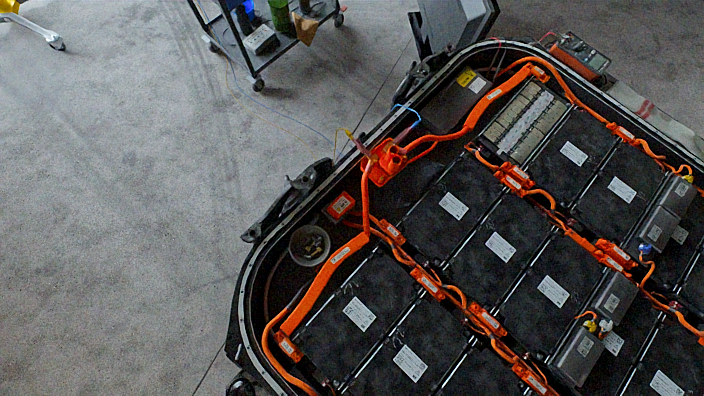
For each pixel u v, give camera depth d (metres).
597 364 0.769
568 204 0.904
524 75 1.019
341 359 0.751
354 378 0.739
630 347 0.784
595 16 2.289
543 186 0.909
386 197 0.992
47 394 1.445
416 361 0.756
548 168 0.927
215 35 1.874
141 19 2.119
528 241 0.857
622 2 2.343
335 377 0.752
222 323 1.567
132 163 1.804
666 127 1.006
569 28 2.244
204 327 1.558
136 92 1.947
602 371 0.765
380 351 0.760
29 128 1.845
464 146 0.975
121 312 1.563
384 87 2.029
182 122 1.896
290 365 0.838
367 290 0.802
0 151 1.795
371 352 0.789
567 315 0.802
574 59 1.027
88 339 1.521
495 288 0.816
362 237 0.840
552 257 0.846
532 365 0.865
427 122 0.997
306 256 0.856
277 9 1.724
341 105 1.975
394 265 0.823
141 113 1.904
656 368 0.772
